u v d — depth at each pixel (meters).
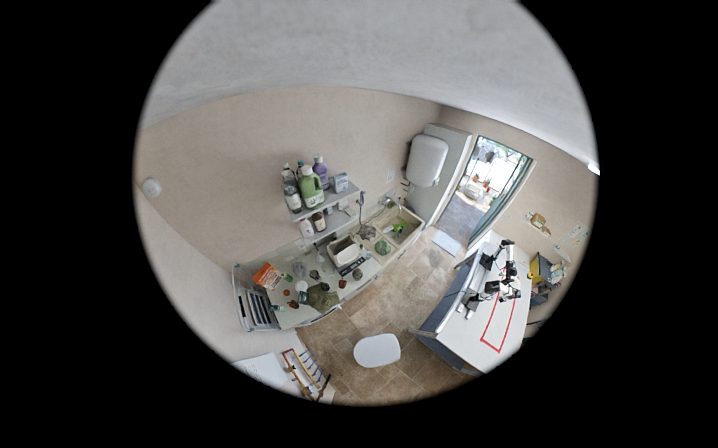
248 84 0.265
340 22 0.075
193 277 0.279
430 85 0.374
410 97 1.175
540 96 0.087
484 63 0.098
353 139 0.987
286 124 0.626
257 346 0.319
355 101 0.835
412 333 0.905
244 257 0.732
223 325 0.246
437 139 1.329
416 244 2.263
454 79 0.222
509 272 0.653
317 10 0.054
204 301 0.250
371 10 0.058
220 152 0.437
